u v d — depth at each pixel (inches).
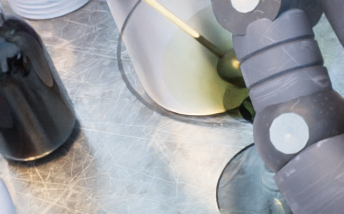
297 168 9.51
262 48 9.83
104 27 23.76
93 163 20.47
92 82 22.38
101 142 20.86
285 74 9.74
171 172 19.69
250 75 9.98
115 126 21.11
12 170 20.97
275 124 9.68
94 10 24.37
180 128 20.53
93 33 23.70
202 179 19.33
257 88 9.93
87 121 21.46
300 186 9.49
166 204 19.10
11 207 17.38
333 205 9.16
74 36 23.82
